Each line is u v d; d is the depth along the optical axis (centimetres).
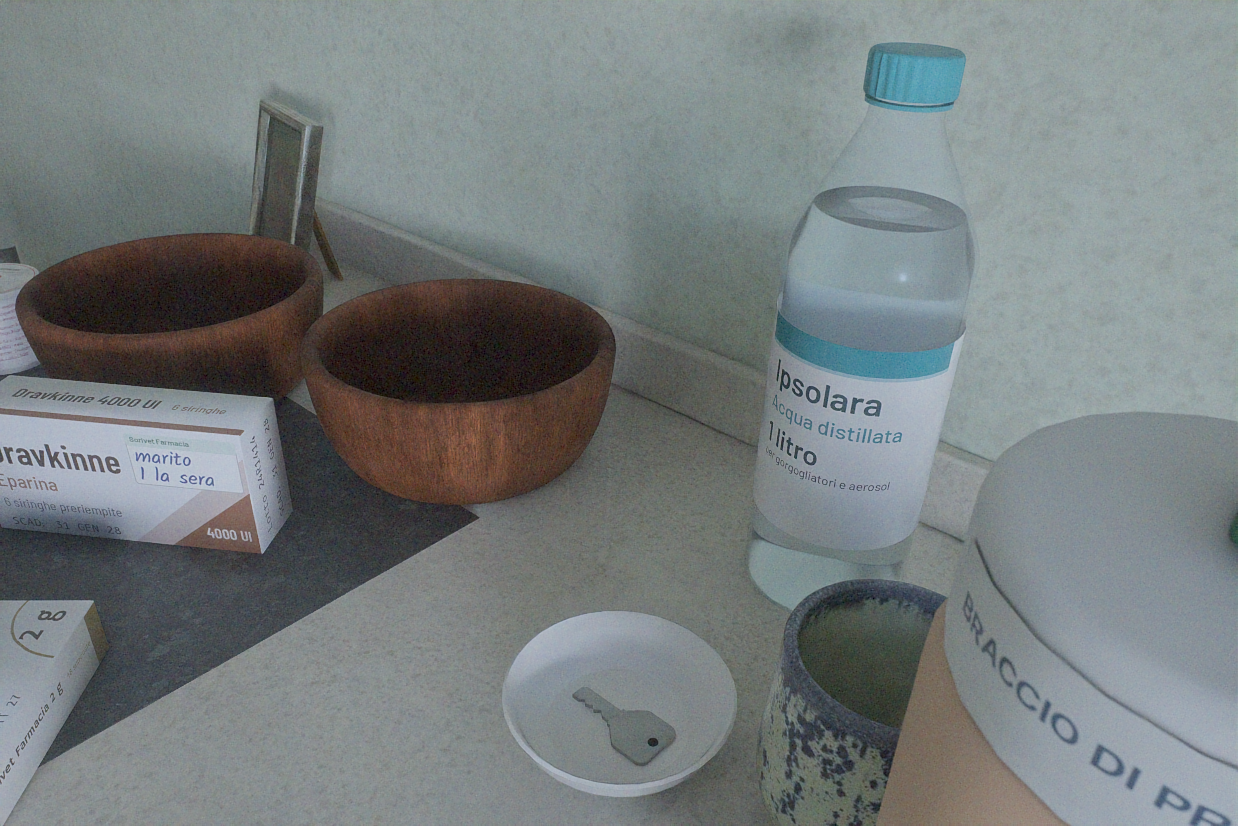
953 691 15.4
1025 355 48.6
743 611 47.9
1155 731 11.6
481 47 67.1
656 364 64.7
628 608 47.8
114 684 42.1
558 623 43.1
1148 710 11.6
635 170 61.7
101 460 48.2
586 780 35.7
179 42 96.2
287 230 78.3
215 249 70.7
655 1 55.9
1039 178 45.0
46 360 57.7
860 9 47.8
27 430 47.7
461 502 54.0
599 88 61.2
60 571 48.6
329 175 86.5
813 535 44.5
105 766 38.5
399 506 54.4
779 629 46.8
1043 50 42.9
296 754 39.3
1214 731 11.1
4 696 37.4
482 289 64.7
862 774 30.1
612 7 58.1
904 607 35.6
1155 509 14.4
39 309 60.5
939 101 36.4
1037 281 46.8
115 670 42.8
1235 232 40.4
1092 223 44.1
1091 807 12.6
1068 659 12.5
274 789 37.8
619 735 39.8
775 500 45.4
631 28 57.8
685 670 42.6
